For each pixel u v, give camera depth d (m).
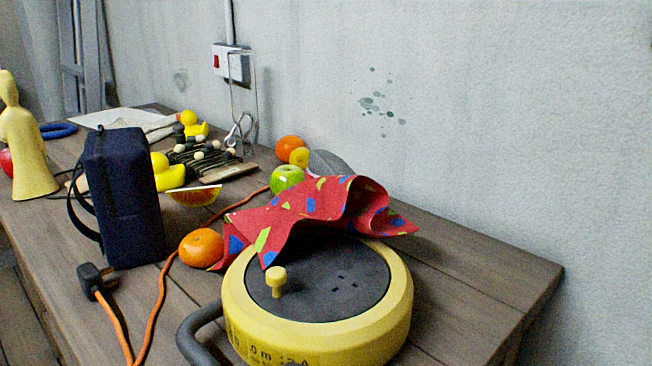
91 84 1.755
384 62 0.808
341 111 0.930
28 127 0.837
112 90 1.970
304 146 1.029
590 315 0.663
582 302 0.667
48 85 1.964
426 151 0.799
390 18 0.770
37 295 1.433
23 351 1.581
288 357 0.437
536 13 0.594
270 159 1.083
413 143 0.815
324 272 0.532
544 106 0.623
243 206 0.848
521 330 0.576
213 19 1.186
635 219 0.579
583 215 0.628
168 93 1.538
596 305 0.652
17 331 1.675
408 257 0.688
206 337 0.528
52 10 1.888
